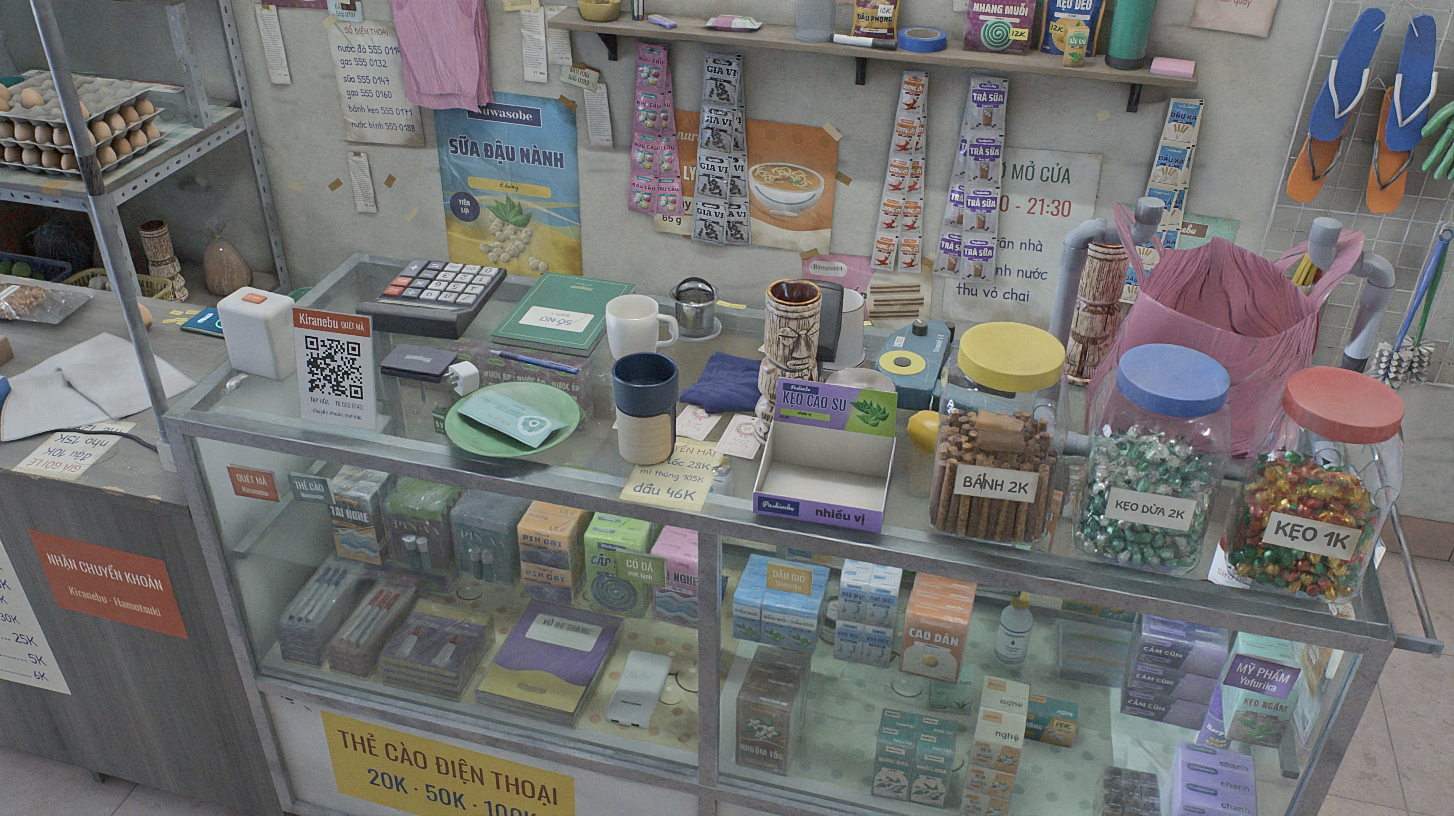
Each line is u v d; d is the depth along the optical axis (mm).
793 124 2599
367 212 3037
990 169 2512
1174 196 2446
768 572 1442
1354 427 1173
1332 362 2558
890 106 2521
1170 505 1263
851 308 1685
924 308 2752
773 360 1442
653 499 1421
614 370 1432
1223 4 2238
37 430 1793
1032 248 2601
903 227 2653
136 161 2629
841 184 2646
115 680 1956
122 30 2941
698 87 2615
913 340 1656
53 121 2457
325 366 1504
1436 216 2339
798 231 2732
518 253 2976
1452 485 2634
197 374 1941
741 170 2683
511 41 2676
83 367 1908
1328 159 2295
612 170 2782
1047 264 2612
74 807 2144
